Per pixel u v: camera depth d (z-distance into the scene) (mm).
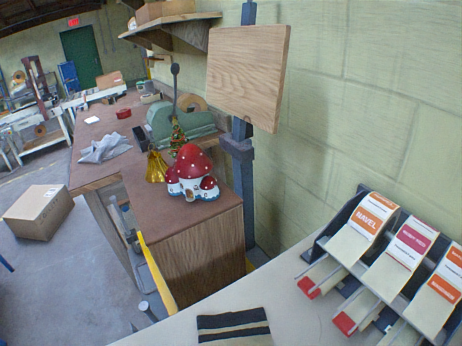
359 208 434
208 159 605
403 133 460
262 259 1008
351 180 644
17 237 1793
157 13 1016
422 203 462
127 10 5602
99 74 6133
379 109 494
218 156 1248
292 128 797
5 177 2822
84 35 5417
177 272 614
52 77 5341
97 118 1601
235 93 685
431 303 284
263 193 1135
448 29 295
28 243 1733
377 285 344
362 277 364
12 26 4167
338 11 480
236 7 798
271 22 685
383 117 492
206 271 678
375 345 325
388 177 531
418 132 426
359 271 377
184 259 605
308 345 350
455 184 379
